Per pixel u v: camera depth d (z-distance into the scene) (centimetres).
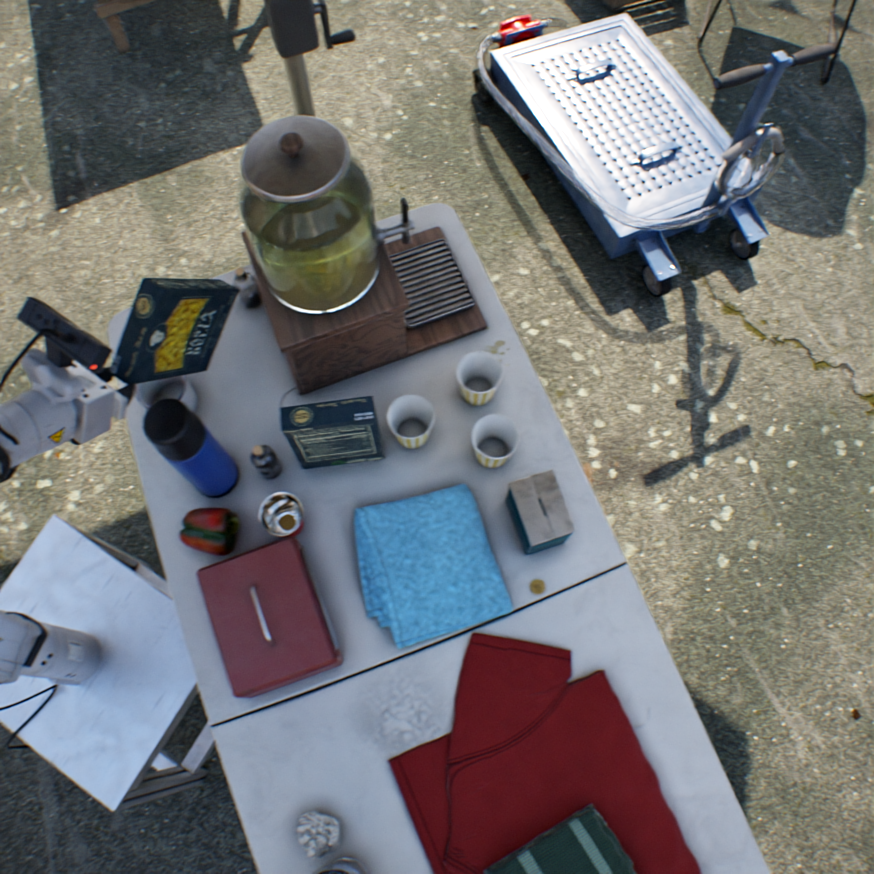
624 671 111.1
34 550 138.4
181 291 95.1
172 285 94.7
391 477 124.0
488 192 237.4
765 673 178.1
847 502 195.8
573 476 123.9
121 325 135.7
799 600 185.4
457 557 115.8
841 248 229.5
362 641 113.3
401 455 125.5
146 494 122.7
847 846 160.4
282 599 107.8
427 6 273.8
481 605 113.8
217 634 105.6
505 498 122.5
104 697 127.5
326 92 255.6
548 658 111.6
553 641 113.2
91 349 78.0
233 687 102.7
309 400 129.5
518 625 114.2
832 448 202.2
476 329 133.5
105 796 120.4
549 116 226.9
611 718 105.4
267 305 116.0
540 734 106.3
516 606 115.5
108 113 253.9
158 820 164.6
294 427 107.3
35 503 196.7
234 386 130.6
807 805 164.7
